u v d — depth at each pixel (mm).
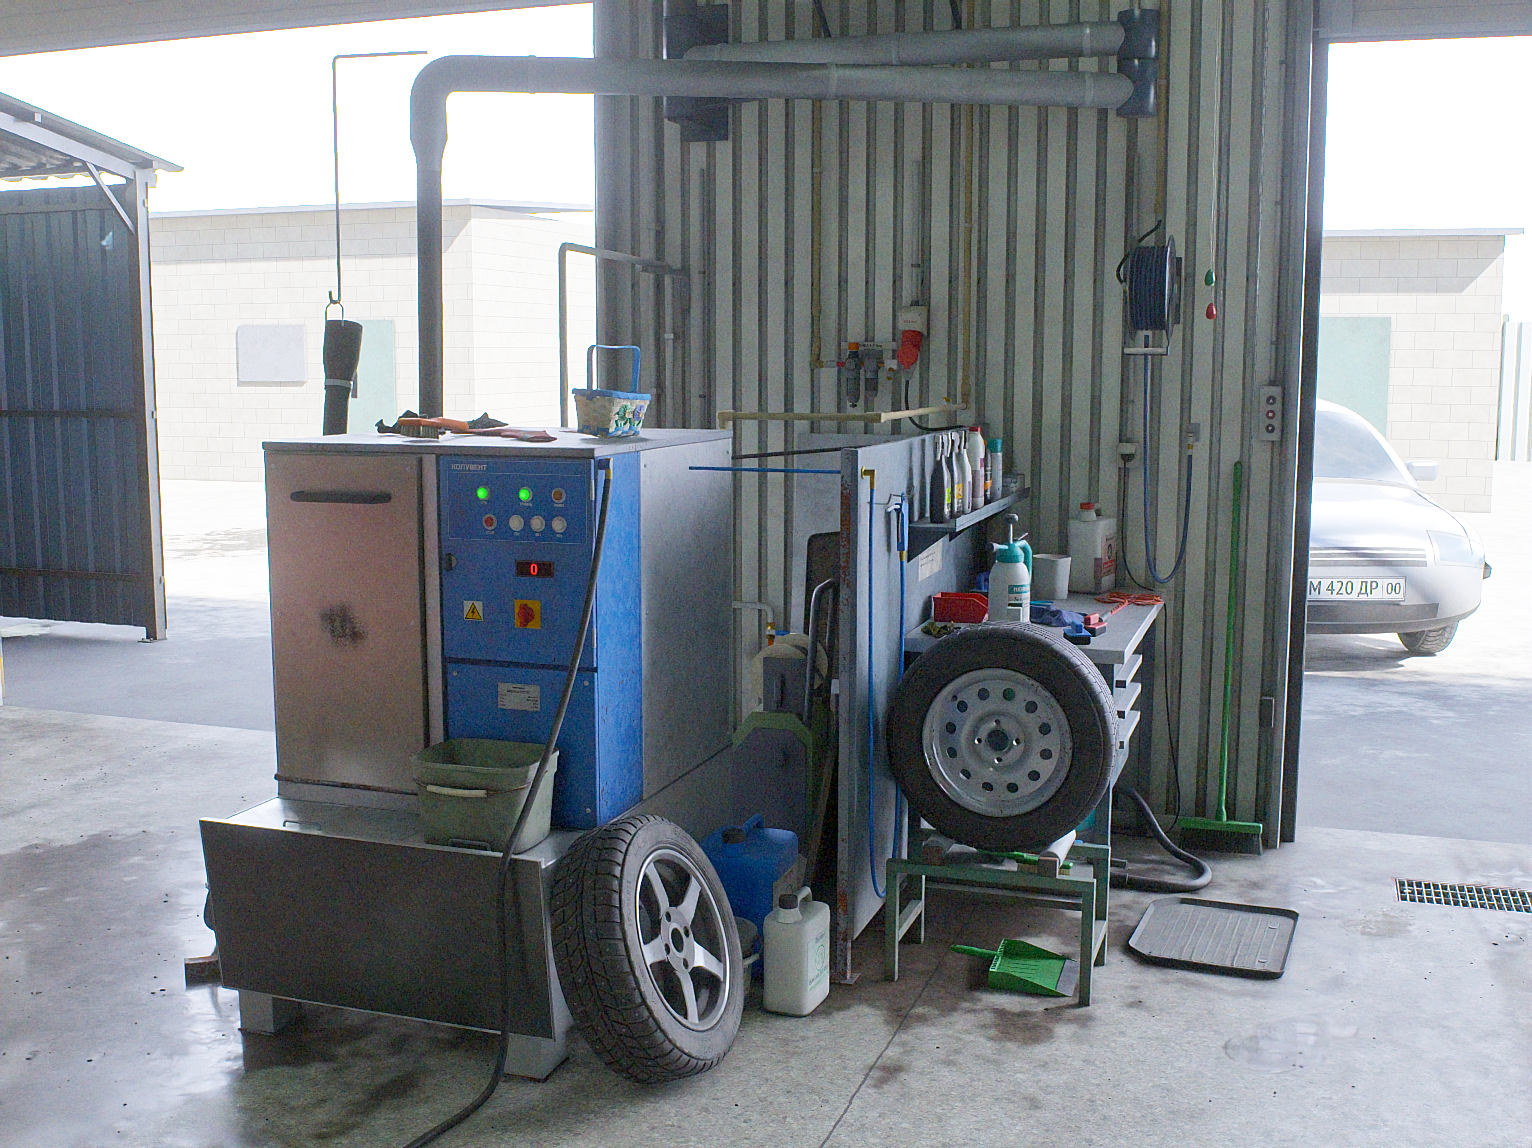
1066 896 4511
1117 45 5021
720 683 4503
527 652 3763
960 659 4101
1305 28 4989
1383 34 4963
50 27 6524
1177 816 5435
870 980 4228
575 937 3398
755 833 4398
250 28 6296
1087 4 5295
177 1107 3479
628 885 3447
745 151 5747
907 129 5546
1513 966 4286
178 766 6393
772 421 5844
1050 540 5568
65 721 7164
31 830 5511
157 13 6332
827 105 5627
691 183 5829
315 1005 4045
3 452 9487
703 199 5810
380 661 3880
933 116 5511
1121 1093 3567
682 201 5857
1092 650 4335
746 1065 3717
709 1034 3570
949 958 4382
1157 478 5431
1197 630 5442
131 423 9146
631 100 5871
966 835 4158
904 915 4346
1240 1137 3356
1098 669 4360
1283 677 5269
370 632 3878
